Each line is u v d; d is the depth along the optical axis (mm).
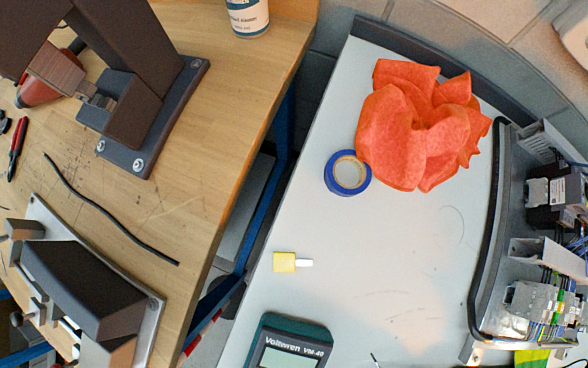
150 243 242
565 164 175
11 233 164
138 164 242
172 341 215
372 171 246
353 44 307
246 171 284
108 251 237
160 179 259
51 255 160
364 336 220
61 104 289
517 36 177
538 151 248
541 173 214
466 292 228
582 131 203
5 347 558
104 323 137
